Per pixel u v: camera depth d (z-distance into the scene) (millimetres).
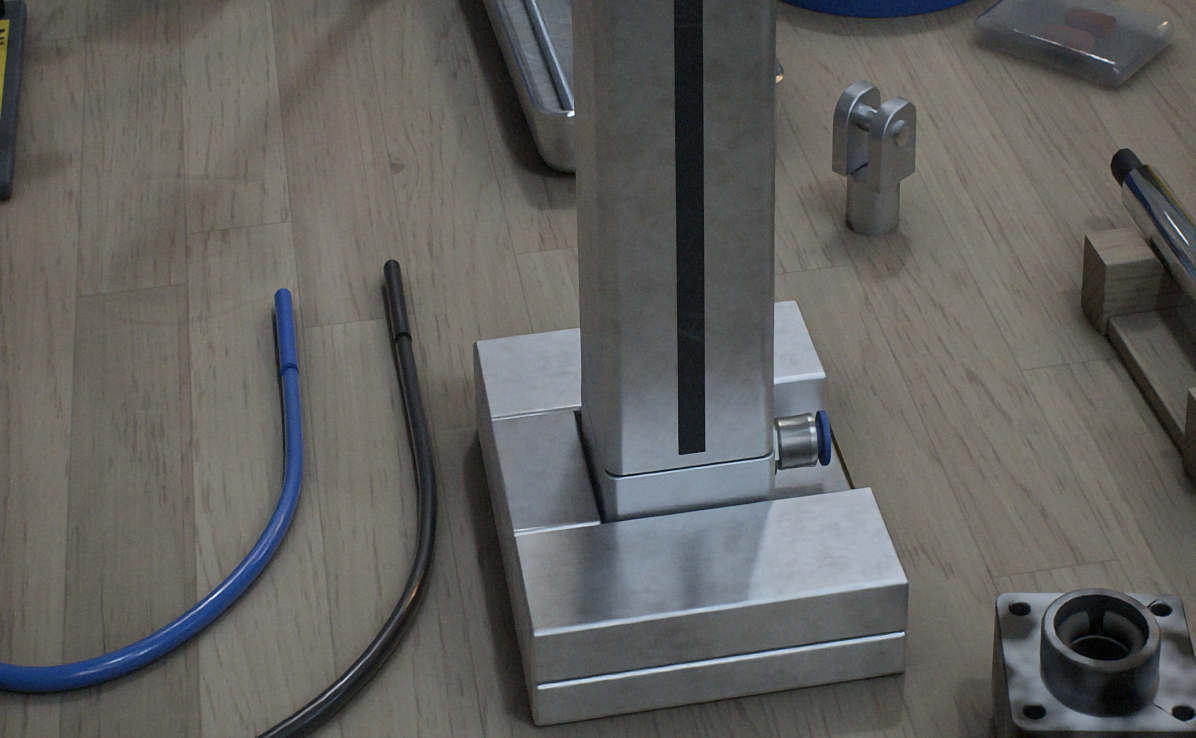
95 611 758
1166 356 838
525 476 756
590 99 700
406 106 1013
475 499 797
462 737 707
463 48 1053
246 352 871
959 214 930
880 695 716
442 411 838
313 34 1069
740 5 684
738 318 720
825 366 852
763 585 710
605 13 679
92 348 876
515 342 815
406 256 919
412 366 848
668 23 682
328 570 771
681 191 701
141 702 724
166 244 932
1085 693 661
